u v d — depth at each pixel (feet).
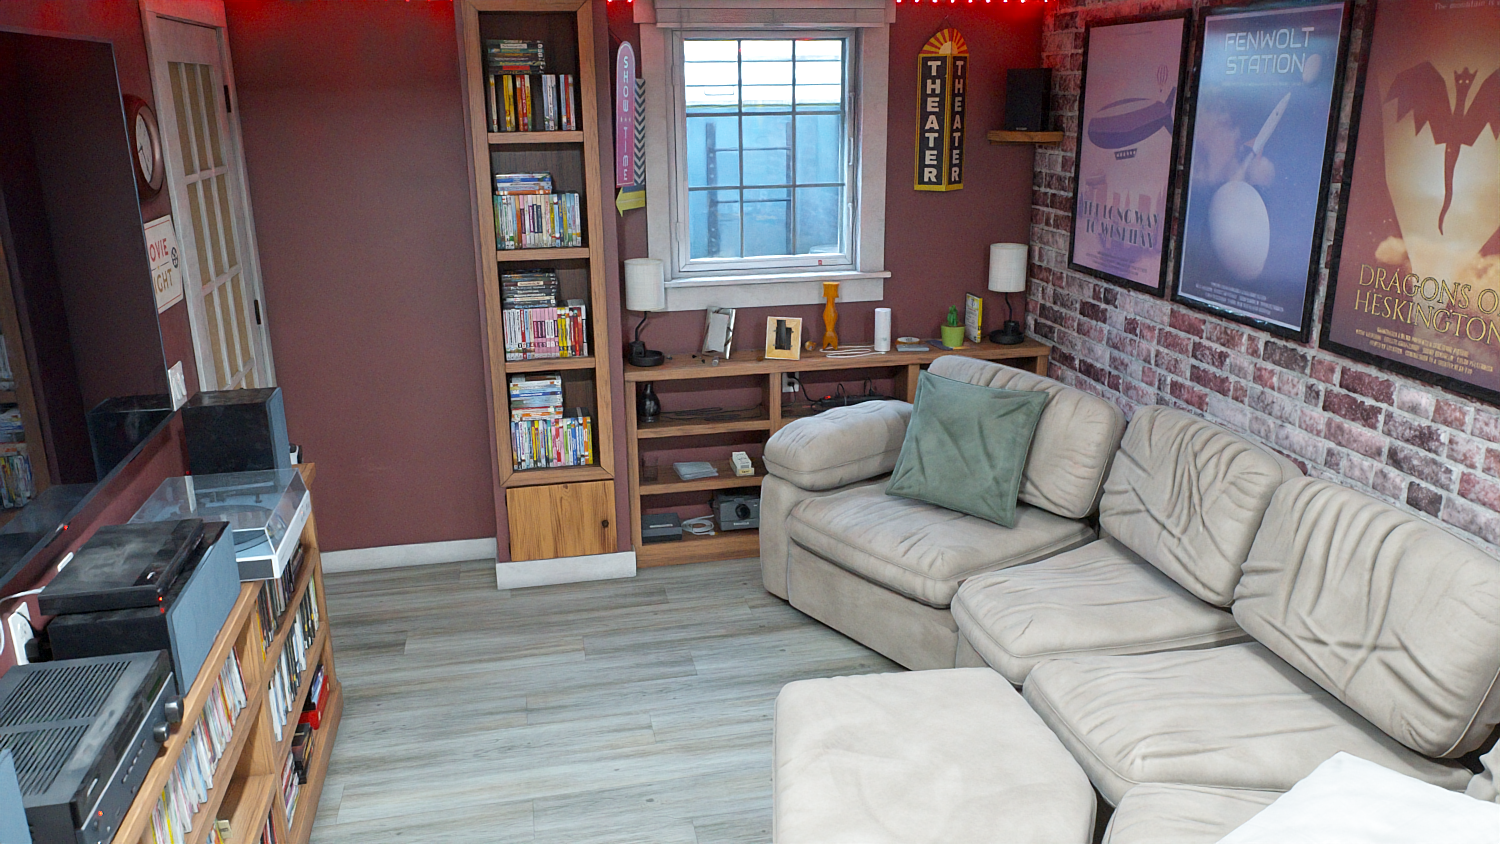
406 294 13.893
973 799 7.513
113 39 9.081
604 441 13.809
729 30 14.147
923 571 11.183
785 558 13.195
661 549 14.666
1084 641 9.720
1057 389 12.095
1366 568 8.175
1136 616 9.954
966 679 9.051
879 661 12.238
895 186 14.796
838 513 12.350
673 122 14.149
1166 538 10.350
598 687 11.776
